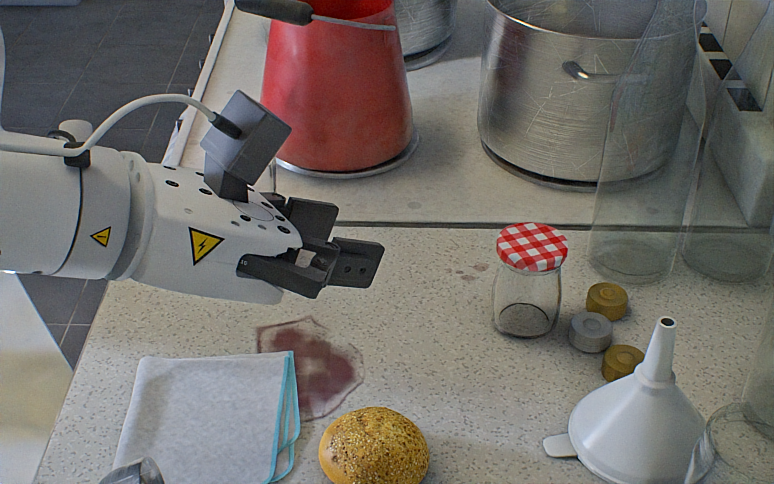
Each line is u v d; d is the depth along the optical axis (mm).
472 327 819
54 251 525
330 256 622
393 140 1000
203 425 718
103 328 812
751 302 849
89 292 2309
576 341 796
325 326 817
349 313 832
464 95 1161
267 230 583
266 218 598
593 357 790
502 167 1026
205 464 689
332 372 772
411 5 1178
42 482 677
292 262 616
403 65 999
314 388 758
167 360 772
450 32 1260
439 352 793
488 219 942
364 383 763
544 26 1104
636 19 1077
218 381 755
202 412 729
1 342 990
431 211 959
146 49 3414
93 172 533
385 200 974
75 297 2294
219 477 681
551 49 913
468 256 900
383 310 835
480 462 698
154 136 2916
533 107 955
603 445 686
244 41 1279
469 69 1218
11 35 3506
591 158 963
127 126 2964
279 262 586
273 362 770
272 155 589
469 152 1053
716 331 817
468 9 1376
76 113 3029
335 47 934
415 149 1052
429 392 755
